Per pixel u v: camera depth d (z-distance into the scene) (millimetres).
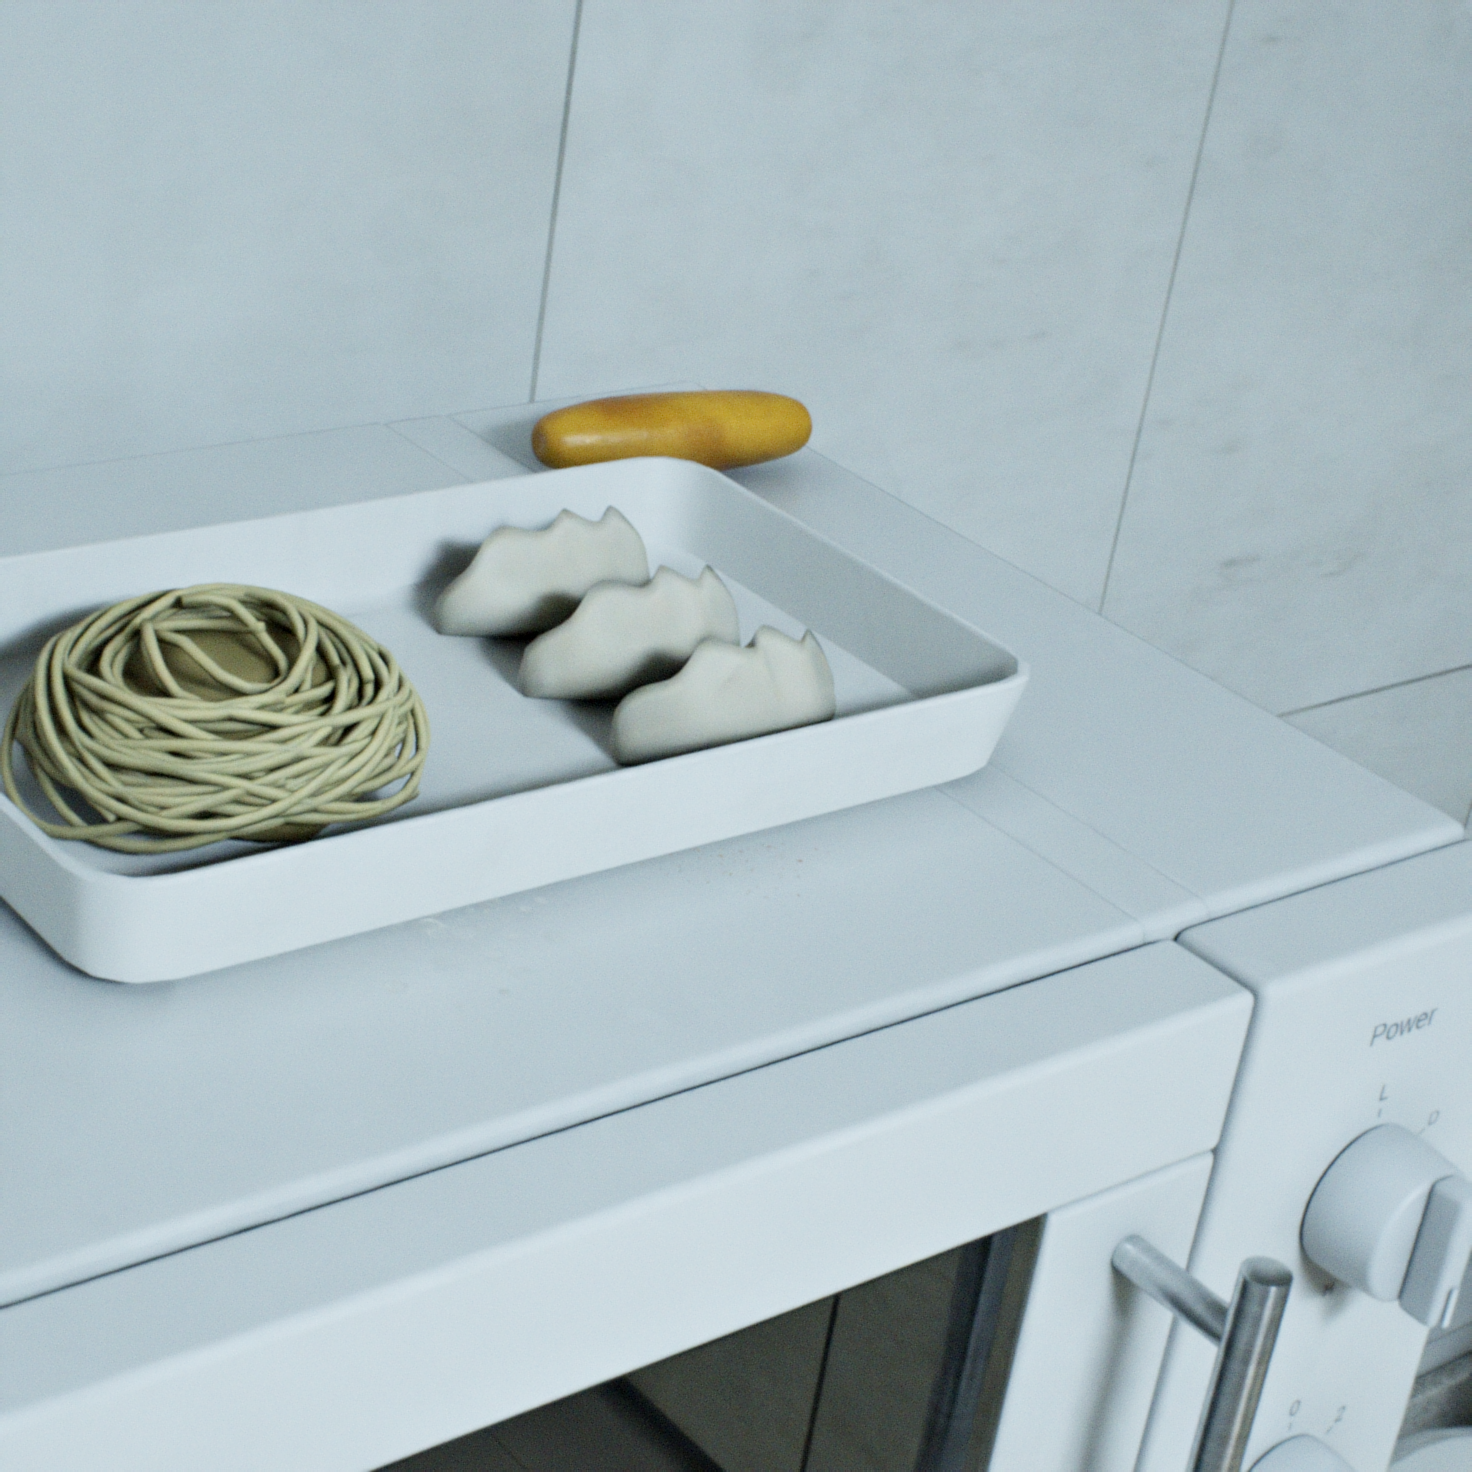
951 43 1052
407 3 907
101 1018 612
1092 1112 668
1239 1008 688
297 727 662
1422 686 1420
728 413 904
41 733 668
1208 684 833
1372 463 1317
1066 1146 668
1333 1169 743
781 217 1039
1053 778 768
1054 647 840
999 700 743
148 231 886
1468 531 1387
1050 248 1129
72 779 657
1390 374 1297
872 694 789
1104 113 1116
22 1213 552
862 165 1051
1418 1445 1385
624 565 792
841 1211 626
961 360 1126
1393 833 768
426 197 942
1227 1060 694
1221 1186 719
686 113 992
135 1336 529
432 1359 566
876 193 1061
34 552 730
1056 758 778
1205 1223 723
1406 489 1342
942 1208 648
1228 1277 738
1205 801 769
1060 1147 667
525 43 940
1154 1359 733
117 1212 556
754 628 816
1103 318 1165
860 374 1096
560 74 954
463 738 735
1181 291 1187
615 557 790
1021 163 1100
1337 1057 724
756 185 1025
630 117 979
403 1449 572
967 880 714
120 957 613
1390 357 1291
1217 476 1253
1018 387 1152
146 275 892
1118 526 1227
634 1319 599
